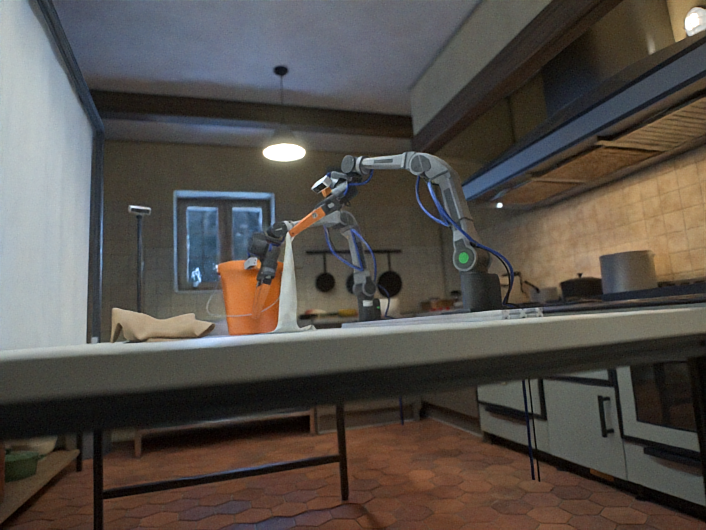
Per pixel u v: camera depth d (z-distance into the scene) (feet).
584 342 1.679
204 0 7.778
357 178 4.467
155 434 12.128
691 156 7.354
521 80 7.611
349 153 15.149
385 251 14.836
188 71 9.878
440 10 8.434
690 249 7.411
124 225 12.706
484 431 9.699
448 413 11.547
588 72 7.966
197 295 12.985
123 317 2.664
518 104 11.615
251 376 1.254
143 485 6.027
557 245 10.373
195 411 1.221
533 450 8.445
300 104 11.703
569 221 10.003
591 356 1.753
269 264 5.018
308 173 14.603
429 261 15.393
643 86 5.968
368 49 9.526
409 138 13.048
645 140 6.874
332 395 1.356
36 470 7.630
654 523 5.411
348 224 5.577
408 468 8.265
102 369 1.132
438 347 1.466
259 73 10.157
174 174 13.336
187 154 13.539
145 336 2.612
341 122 12.074
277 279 5.687
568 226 10.035
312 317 12.902
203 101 11.040
